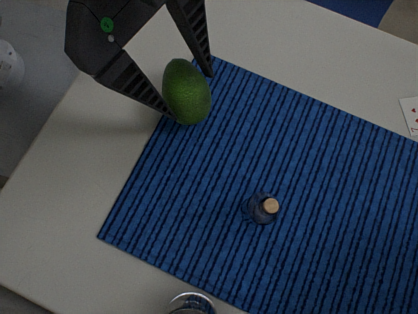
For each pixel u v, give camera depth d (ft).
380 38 1.505
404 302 1.165
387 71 1.455
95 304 1.143
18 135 1.560
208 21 1.502
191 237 1.207
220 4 1.532
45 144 1.306
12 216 1.221
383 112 1.396
